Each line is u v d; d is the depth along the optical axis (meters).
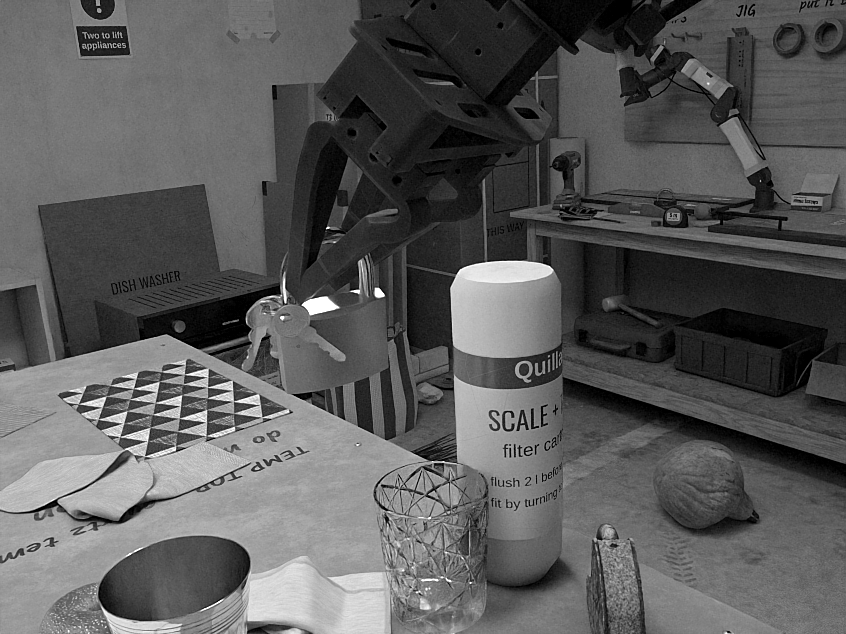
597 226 2.864
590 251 3.810
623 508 2.493
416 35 0.303
